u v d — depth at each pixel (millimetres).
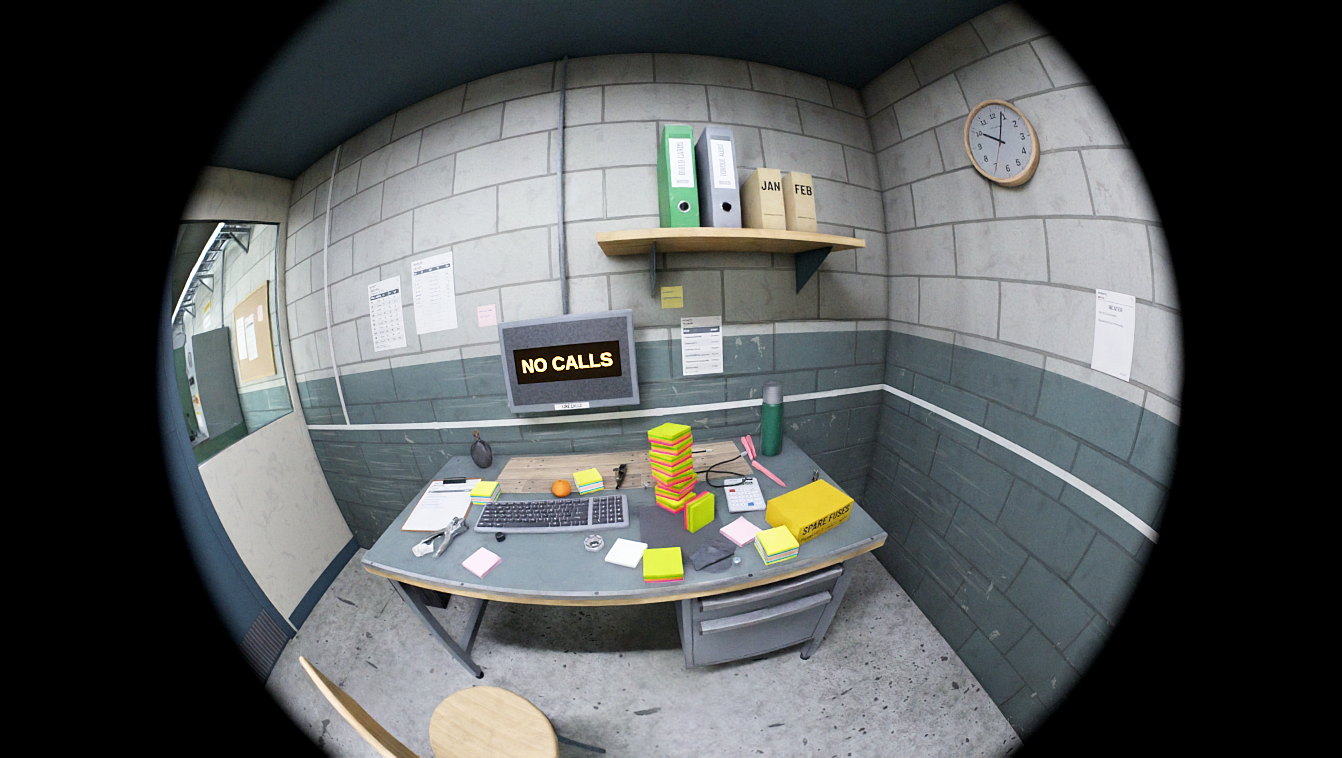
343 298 925
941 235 834
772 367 1228
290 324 872
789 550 616
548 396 1053
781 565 607
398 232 914
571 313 1095
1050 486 421
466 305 1036
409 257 951
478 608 939
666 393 1204
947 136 625
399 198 876
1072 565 238
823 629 775
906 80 660
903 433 1180
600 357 1042
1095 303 262
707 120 967
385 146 784
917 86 627
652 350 1160
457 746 224
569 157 953
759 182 797
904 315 1131
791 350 1221
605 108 915
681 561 619
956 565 755
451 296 1018
